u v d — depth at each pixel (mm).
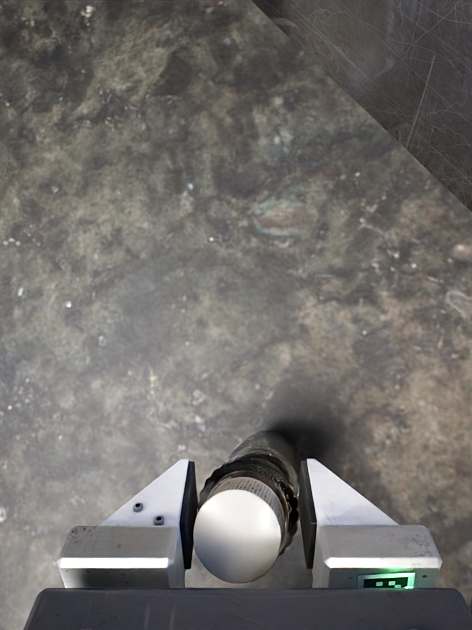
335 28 340
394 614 98
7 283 306
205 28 314
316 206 283
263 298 279
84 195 307
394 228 273
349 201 280
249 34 308
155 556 111
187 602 101
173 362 281
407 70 310
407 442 254
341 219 279
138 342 286
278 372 270
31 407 290
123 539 116
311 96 294
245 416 269
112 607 101
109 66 320
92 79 321
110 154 309
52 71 327
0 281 307
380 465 254
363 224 277
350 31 329
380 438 256
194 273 288
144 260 294
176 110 307
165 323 285
